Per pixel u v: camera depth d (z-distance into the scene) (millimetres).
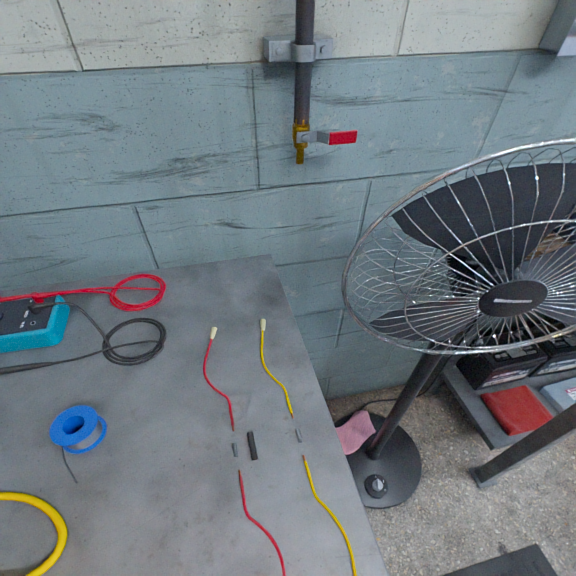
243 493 368
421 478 1173
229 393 454
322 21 453
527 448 930
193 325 537
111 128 491
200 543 339
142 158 531
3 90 433
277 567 326
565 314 485
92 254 638
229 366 484
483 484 1153
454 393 1208
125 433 416
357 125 568
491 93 578
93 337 520
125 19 409
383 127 580
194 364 486
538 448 893
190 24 426
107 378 470
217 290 592
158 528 348
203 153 546
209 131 523
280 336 522
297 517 355
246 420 428
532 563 1007
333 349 1091
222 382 466
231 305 567
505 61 544
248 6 425
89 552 334
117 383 464
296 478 381
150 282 606
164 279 612
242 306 566
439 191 395
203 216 630
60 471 386
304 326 961
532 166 354
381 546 1039
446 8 473
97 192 555
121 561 329
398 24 474
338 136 490
